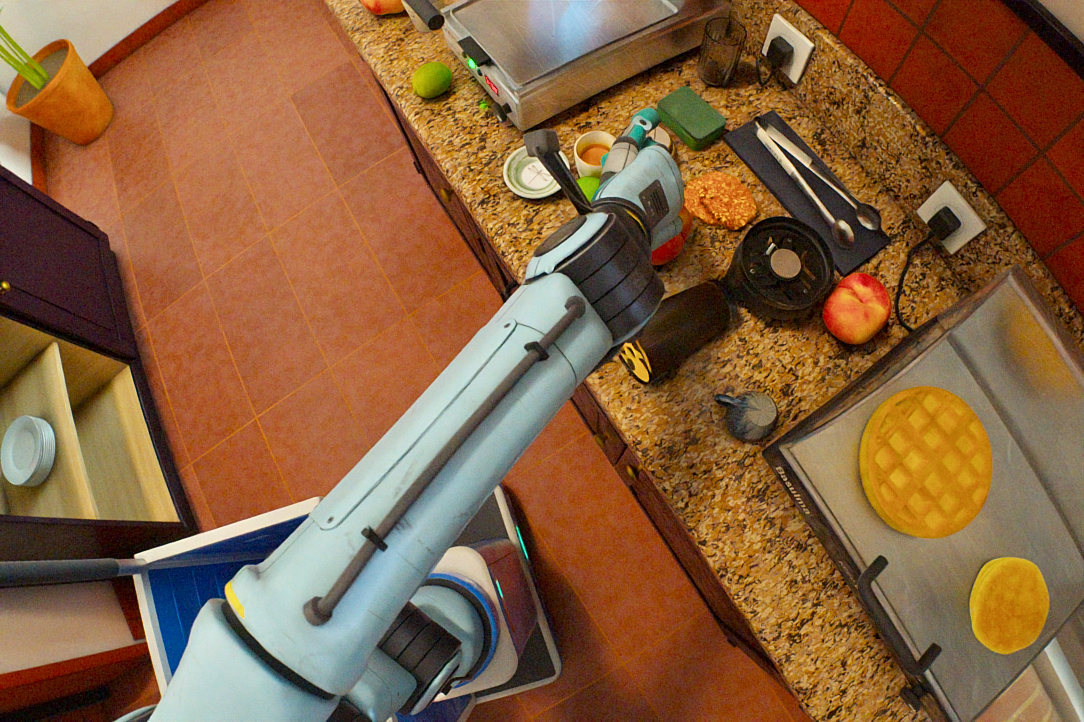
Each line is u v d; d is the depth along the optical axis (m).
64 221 1.540
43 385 1.263
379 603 0.234
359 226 1.815
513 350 0.295
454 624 0.752
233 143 1.983
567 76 0.728
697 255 0.728
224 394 1.689
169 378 1.723
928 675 0.488
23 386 1.269
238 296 1.784
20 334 1.193
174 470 1.619
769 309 0.645
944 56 0.518
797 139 0.758
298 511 0.891
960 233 0.631
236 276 1.806
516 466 1.564
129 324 1.782
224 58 2.146
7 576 0.568
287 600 0.215
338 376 1.675
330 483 1.586
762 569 0.616
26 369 1.284
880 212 0.728
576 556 1.486
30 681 0.944
